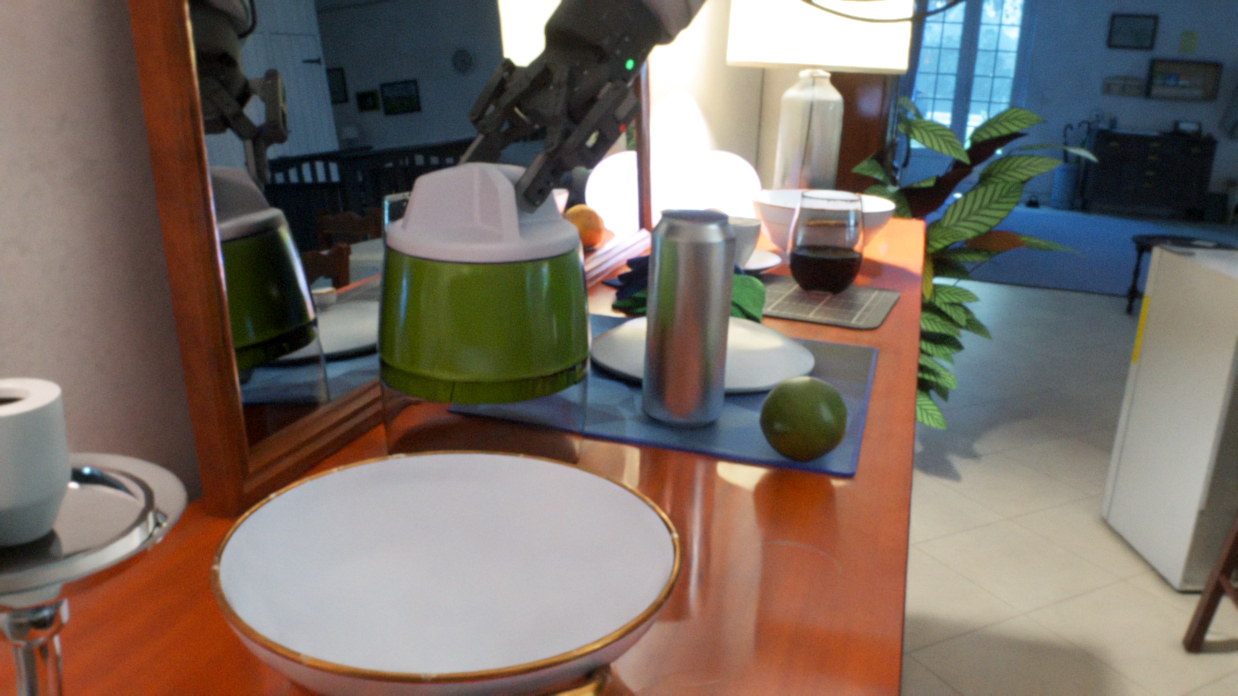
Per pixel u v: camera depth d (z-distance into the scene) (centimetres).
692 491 67.7
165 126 54.4
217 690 44.8
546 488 55.3
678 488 68.1
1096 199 945.6
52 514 23.6
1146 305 278.7
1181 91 925.8
